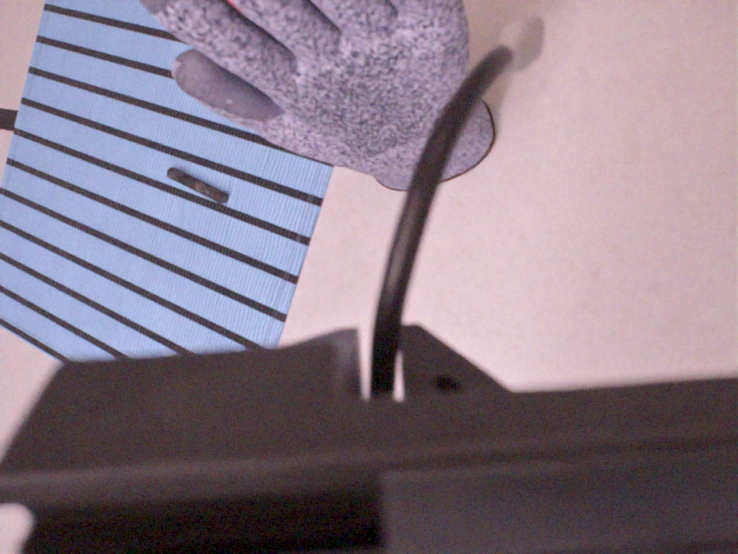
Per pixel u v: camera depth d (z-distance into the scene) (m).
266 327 0.423
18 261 0.534
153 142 0.469
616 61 0.333
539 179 0.349
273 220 0.421
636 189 0.328
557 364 0.344
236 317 0.434
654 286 0.323
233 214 0.436
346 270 0.401
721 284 0.310
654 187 0.324
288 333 0.419
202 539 0.053
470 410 0.051
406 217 0.093
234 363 0.059
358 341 0.101
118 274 0.483
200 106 0.450
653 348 0.323
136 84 0.477
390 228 0.388
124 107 0.482
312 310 0.412
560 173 0.345
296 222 0.414
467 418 0.051
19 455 0.050
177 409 0.054
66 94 0.511
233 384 0.056
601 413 0.050
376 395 0.103
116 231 0.484
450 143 0.095
